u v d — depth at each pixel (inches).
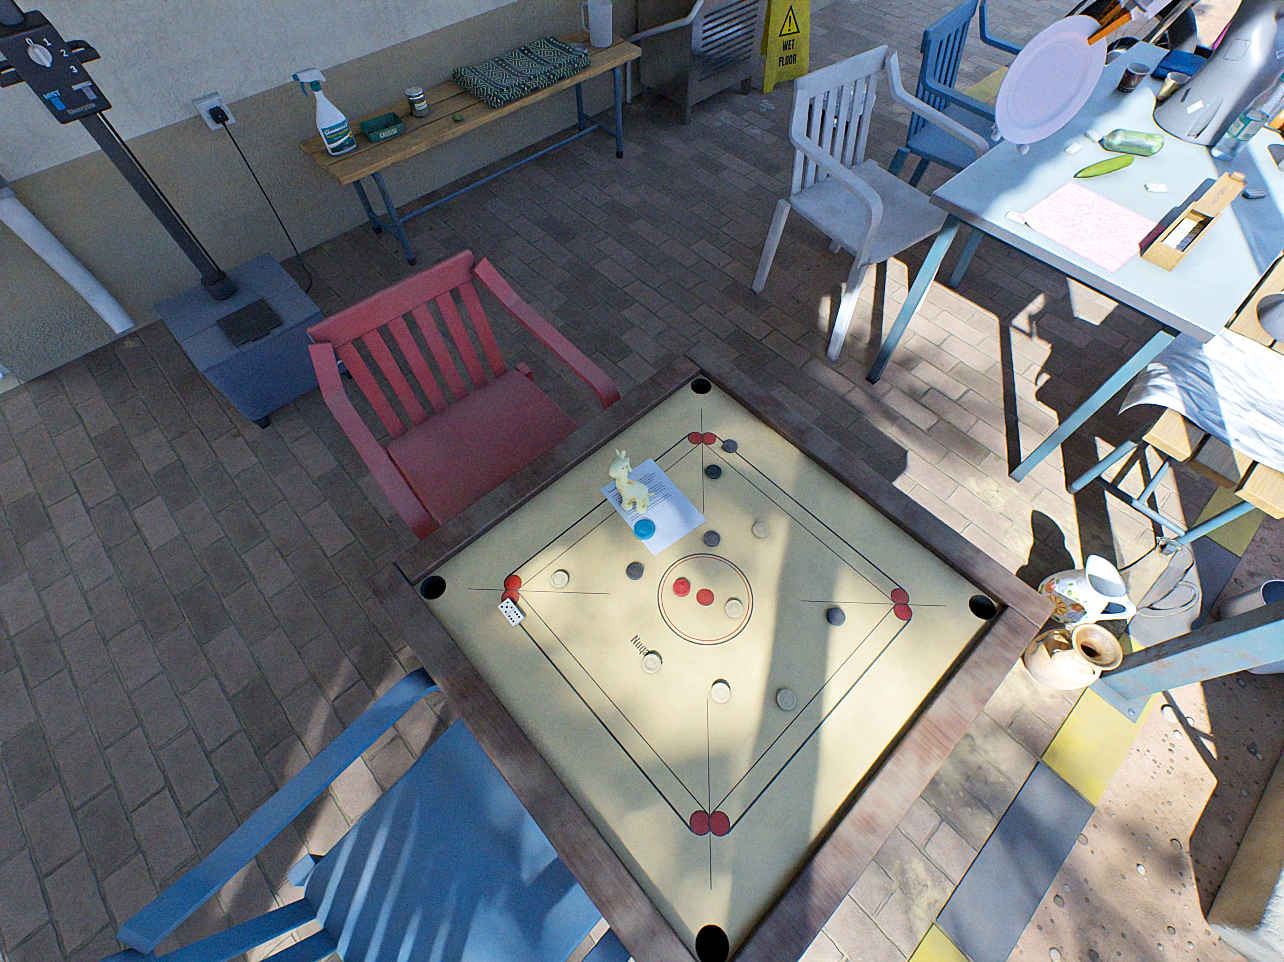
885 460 78.50
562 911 39.27
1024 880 54.02
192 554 71.28
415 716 61.58
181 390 84.82
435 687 39.97
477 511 42.78
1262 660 48.31
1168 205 59.47
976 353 88.67
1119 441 80.14
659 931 29.99
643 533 42.36
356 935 38.60
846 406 83.32
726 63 118.07
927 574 41.02
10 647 65.36
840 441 80.13
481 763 43.97
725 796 33.84
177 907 30.27
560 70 95.78
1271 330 66.14
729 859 32.24
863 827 32.39
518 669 37.60
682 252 101.00
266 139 87.02
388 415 57.69
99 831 56.14
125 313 84.76
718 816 33.31
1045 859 54.88
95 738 60.45
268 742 60.26
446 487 56.61
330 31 84.05
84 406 83.27
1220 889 53.32
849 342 89.86
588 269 98.68
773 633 38.83
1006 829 56.14
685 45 109.74
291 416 82.34
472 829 41.74
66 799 57.55
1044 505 74.89
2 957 51.19
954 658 37.97
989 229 58.75
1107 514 74.21
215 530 72.98
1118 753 59.61
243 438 80.35
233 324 72.46
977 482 76.69
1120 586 60.70
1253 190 60.18
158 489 76.09
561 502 44.04
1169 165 63.20
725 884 31.64
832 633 38.83
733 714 36.18
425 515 46.46
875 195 67.77
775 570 41.17
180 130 79.60
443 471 57.57
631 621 39.25
